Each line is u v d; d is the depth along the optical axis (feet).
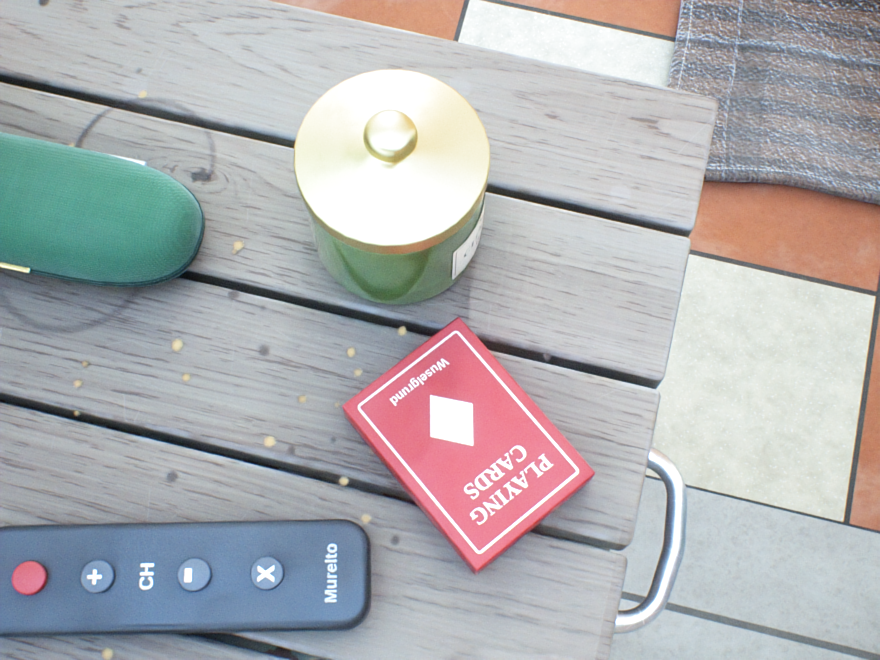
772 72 3.493
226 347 1.803
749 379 3.219
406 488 1.703
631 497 1.737
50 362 1.794
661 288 1.838
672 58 3.509
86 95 1.949
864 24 3.546
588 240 1.862
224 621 1.623
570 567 1.706
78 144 1.907
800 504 3.115
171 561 1.648
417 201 1.578
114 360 1.796
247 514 1.726
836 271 3.319
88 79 1.944
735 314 3.277
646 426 1.770
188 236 1.758
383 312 1.824
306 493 1.736
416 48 1.967
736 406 3.196
